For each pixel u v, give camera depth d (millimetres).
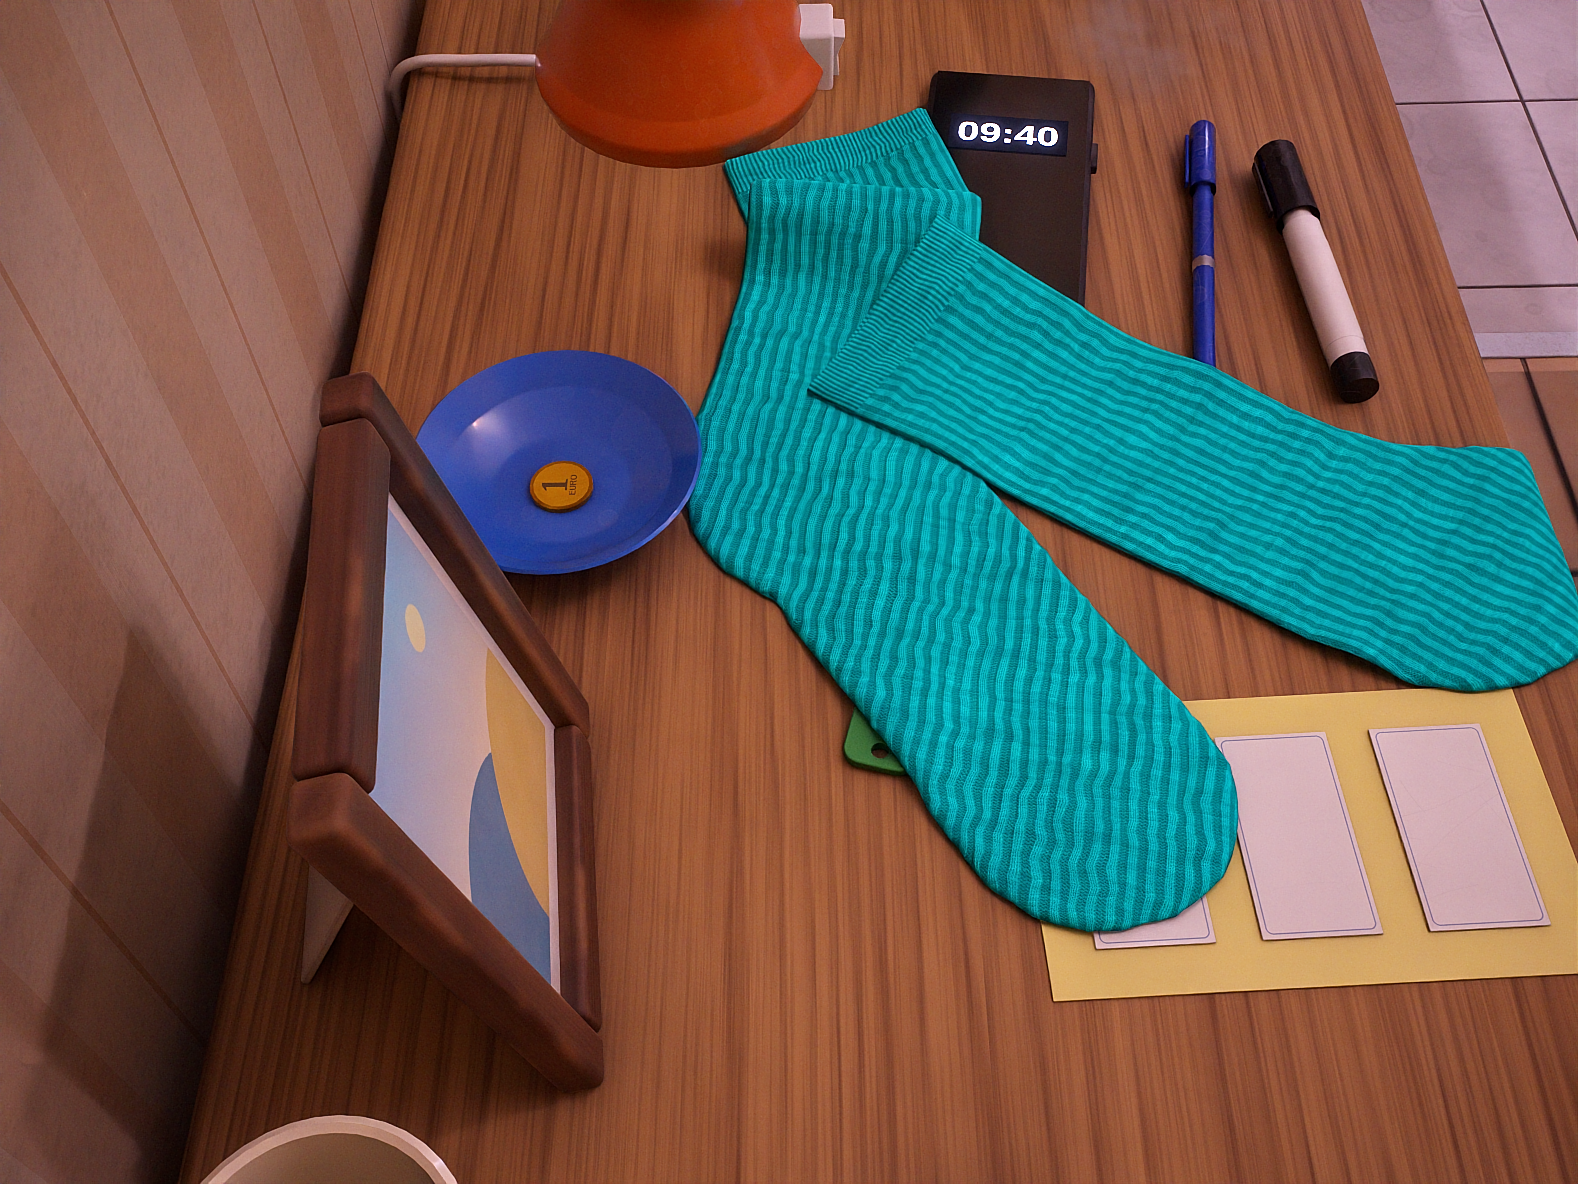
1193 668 549
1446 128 1864
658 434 597
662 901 503
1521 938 491
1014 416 611
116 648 455
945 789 519
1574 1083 466
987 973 488
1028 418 611
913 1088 468
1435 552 571
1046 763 523
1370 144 702
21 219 404
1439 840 508
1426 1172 452
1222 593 564
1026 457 599
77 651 431
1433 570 566
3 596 393
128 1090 461
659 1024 481
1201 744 526
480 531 576
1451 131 1861
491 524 582
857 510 582
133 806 466
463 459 594
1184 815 511
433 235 681
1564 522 1534
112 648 453
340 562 371
